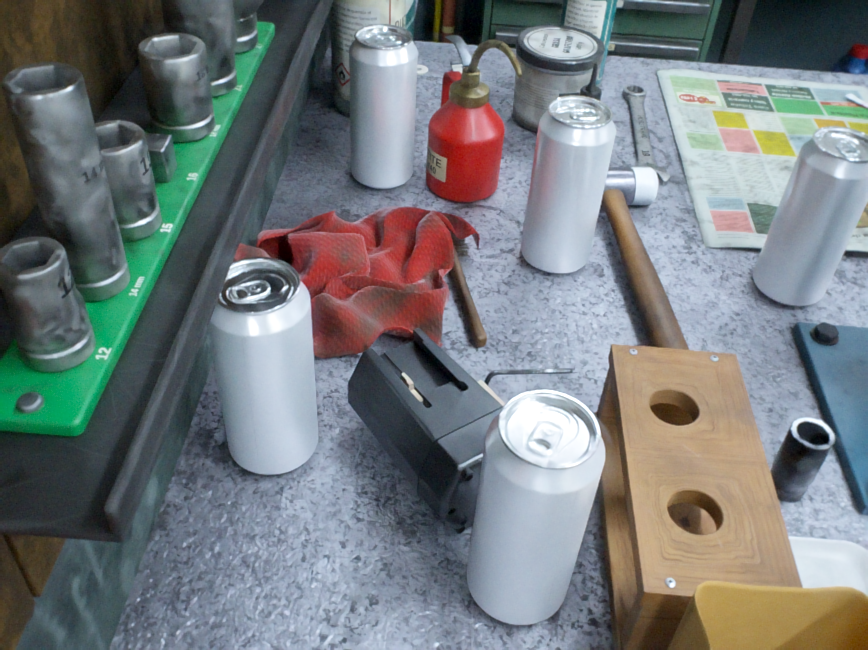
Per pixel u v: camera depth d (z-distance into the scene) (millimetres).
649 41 2180
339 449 645
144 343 291
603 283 809
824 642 437
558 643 539
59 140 254
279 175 910
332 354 714
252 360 537
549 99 976
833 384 707
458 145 851
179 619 538
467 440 562
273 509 602
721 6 2563
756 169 974
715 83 1133
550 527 468
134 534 549
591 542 595
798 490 619
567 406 482
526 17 2170
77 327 265
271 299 535
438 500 562
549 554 486
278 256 805
